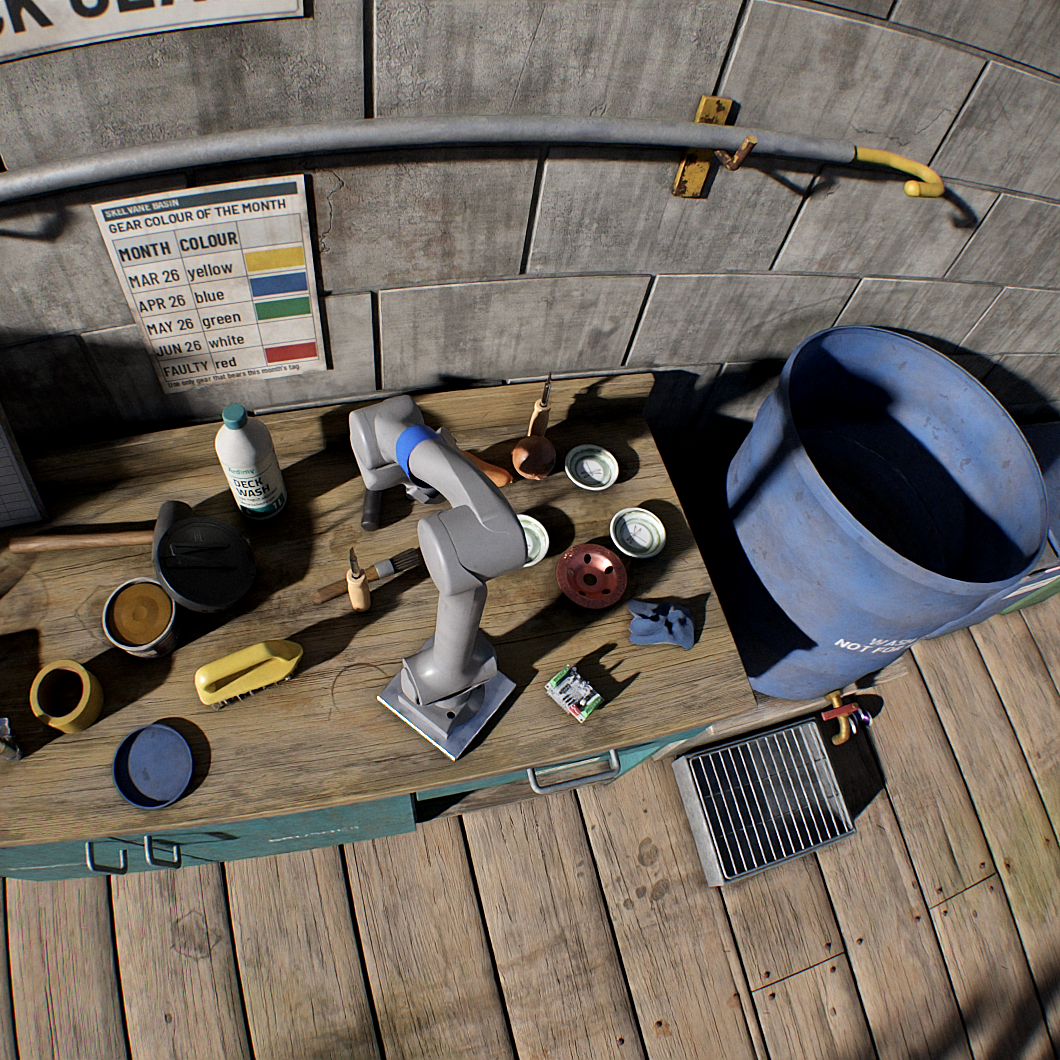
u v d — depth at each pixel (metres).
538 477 1.139
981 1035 1.449
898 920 1.621
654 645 1.042
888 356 1.231
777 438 1.073
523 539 0.536
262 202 0.770
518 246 0.941
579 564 1.090
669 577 1.106
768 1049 1.431
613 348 1.187
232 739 0.892
